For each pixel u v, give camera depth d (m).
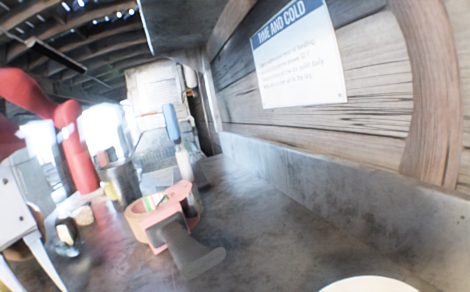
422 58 0.124
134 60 2.616
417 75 0.139
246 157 0.515
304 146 0.416
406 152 0.182
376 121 0.223
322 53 0.281
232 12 0.562
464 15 0.056
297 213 0.277
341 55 0.247
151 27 0.404
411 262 0.106
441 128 0.122
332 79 0.280
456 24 0.071
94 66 2.088
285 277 0.164
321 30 0.262
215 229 0.280
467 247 0.053
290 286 0.151
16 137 0.105
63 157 1.956
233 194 0.394
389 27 0.153
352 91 0.251
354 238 0.187
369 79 0.214
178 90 1.788
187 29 0.479
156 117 1.757
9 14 0.477
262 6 0.394
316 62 0.302
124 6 1.157
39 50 0.919
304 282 0.151
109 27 1.452
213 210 0.341
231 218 0.304
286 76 0.403
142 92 1.672
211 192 0.424
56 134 1.873
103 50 1.787
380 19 0.159
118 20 1.469
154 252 0.225
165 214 0.243
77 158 0.472
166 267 0.204
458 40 0.077
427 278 0.084
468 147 0.097
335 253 0.176
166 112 0.414
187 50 0.647
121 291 0.159
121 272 0.192
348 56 0.235
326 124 0.330
